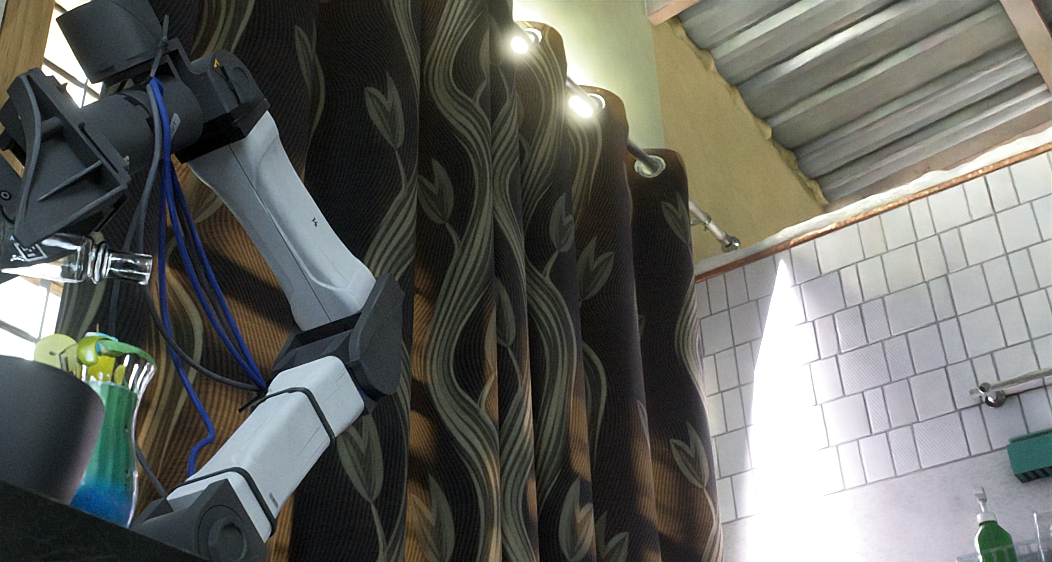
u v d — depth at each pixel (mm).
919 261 2839
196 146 1100
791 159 4496
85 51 987
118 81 998
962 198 2846
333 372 1081
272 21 1973
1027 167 2792
